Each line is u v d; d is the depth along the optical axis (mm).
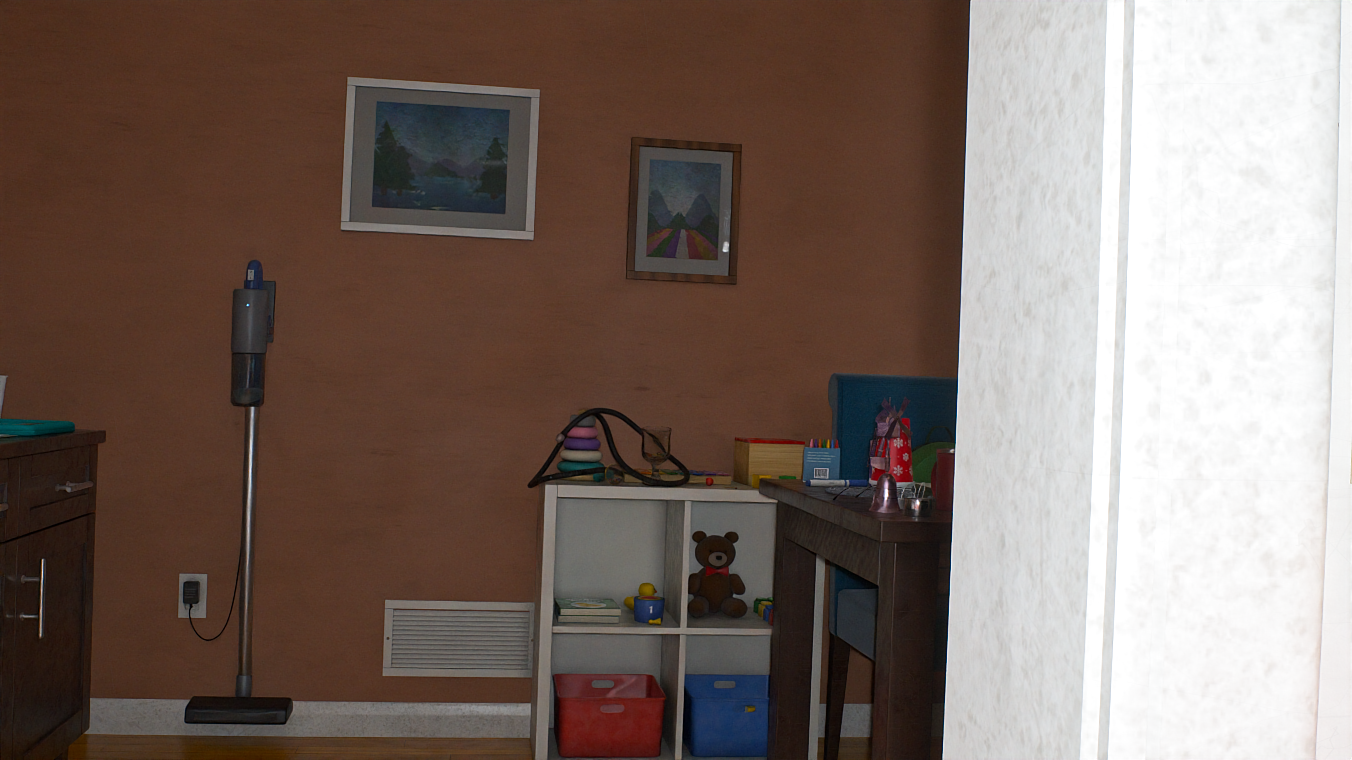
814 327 3572
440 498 3422
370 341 3396
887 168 3604
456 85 3408
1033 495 444
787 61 3562
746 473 3363
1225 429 391
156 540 3315
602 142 3486
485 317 3440
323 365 3378
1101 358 401
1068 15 430
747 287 3545
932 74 3623
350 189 3368
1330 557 413
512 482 3450
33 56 3269
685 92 3520
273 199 3359
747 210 3545
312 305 3374
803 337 3568
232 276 3344
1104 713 397
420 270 3415
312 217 3374
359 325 3391
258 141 3353
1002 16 486
